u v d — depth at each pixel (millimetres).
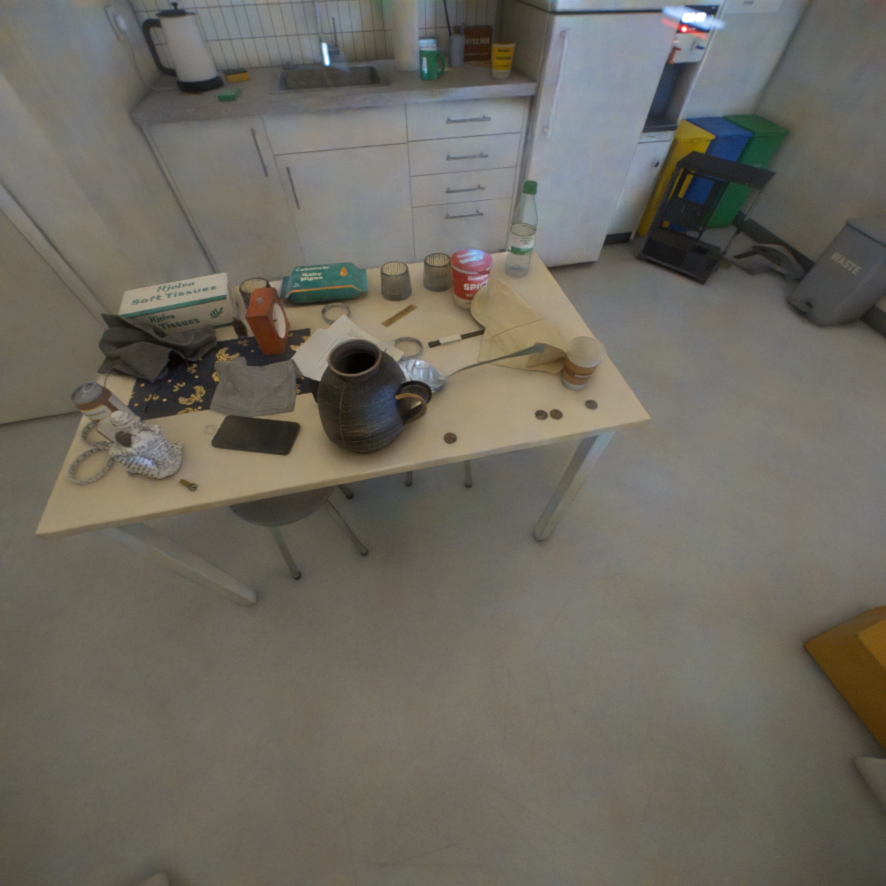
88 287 1269
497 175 1849
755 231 2505
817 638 1117
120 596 1226
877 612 1105
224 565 1285
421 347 843
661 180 2268
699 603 1207
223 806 934
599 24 1426
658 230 2344
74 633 1162
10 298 1243
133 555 1305
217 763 983
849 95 1898
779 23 2023
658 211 2145
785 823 908
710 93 2234
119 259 1221
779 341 1933
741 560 1285
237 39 1659
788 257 2243
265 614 1195
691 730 1018
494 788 954
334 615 1193
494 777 966
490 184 1876
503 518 1380
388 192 1806
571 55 1485
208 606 1209
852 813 915
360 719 1038
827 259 1891
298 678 1095
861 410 1665
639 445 1562
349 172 1705
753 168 1911
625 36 1470
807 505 1401
